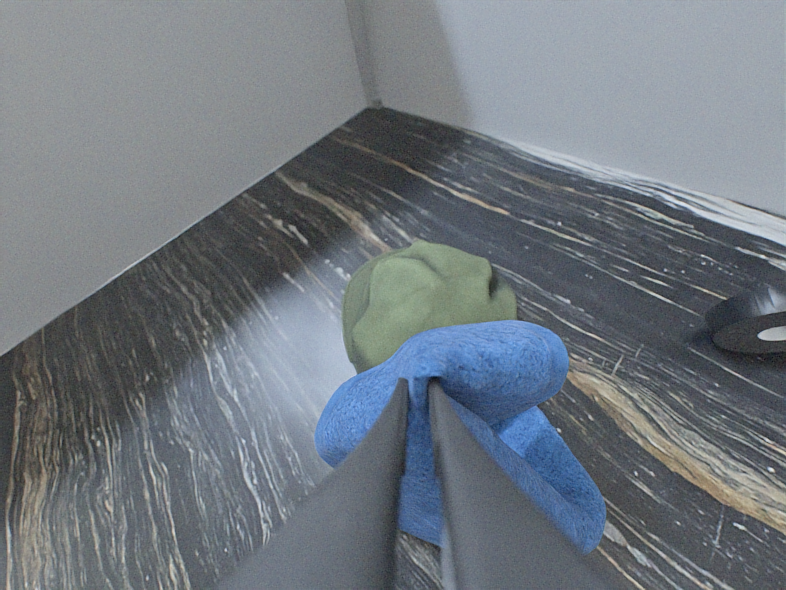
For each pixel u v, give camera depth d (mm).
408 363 130
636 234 382
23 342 489
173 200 540
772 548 214
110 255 517
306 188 579
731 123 338
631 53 356
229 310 442
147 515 307
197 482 316
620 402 283
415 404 109
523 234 417
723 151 358
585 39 376
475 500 59
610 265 365
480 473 67
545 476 254
